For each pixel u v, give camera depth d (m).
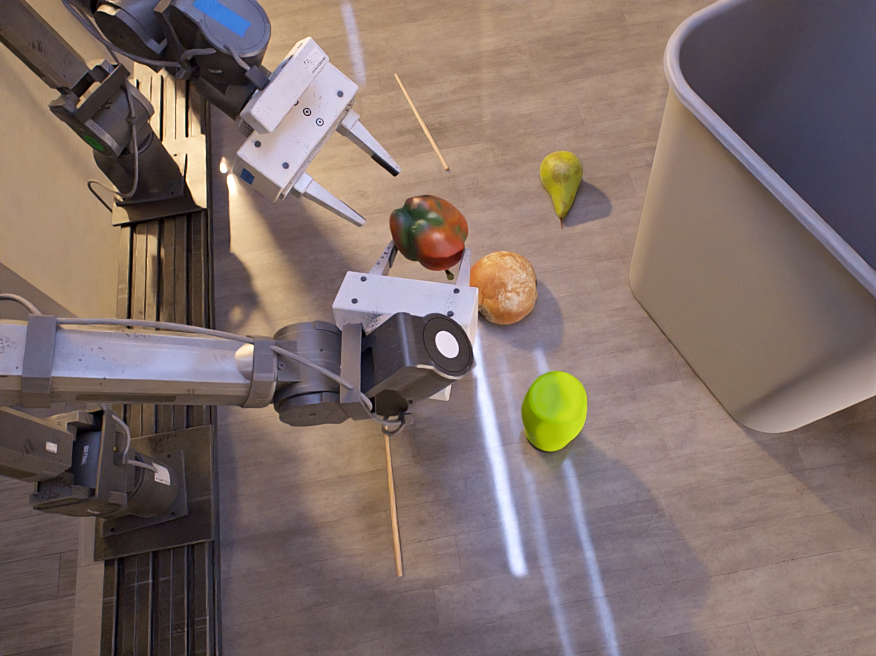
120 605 0.715
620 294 0.870
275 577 0.749
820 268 0.495
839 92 0.668
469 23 1.091
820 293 0.510
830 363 0.549
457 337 0.524
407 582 0.739
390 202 0.953
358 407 0.497
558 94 1.017
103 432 0.610
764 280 0.569
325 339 0.506
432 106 1.022
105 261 1.628
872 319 0.473
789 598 0.709
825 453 0.769
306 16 1.121
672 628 0.704
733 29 0.585
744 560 0.727
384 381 0.498
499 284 0.823
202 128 0.985
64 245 1.456
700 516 0.749
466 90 1.032
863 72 0.635
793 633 0.695
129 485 0.657
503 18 1.091
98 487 0.589
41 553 1.566
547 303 0.871
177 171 0.926
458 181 0.961
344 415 0.519
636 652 0.696
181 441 0.774
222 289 0.910
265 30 0.536
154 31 0.557
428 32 1.088
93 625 1.493
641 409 0.804
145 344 0.441
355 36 1.095
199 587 0.711
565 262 0.895
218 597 0.734
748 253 0.569
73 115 0.762
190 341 0.459
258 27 0.533
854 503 0.745
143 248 0.897
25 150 1.376
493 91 1.027
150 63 0.567
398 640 0.715
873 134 0.656
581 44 1.057
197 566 0.720
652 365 0.827
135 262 0.897
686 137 0.561
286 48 1.093
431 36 1.084
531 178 0.955
